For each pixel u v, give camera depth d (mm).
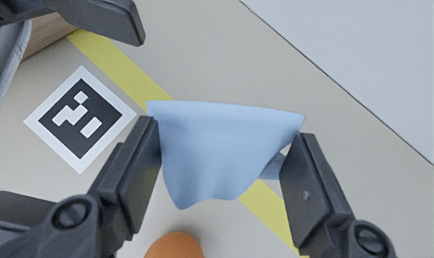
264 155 98
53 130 233
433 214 229
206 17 255
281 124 97
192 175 90
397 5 145
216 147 98
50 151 230
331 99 244
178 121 102
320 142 237
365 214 228
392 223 227
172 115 101
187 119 101
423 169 236
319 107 243
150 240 220
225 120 99
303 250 80
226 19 255
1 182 225
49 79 241
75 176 227
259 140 100
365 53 191
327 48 218
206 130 102
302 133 92
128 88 241
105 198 63
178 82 243
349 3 167
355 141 238
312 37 221
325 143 237
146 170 83
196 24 253
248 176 92
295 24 224
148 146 82
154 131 89
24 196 99
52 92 239
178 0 257
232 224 224
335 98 245
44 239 52
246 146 100
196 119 100
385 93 209
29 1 104
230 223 224
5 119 234
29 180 226
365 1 158
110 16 92
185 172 92
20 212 83
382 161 236
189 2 257
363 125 241
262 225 224
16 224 74
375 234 64
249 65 248
